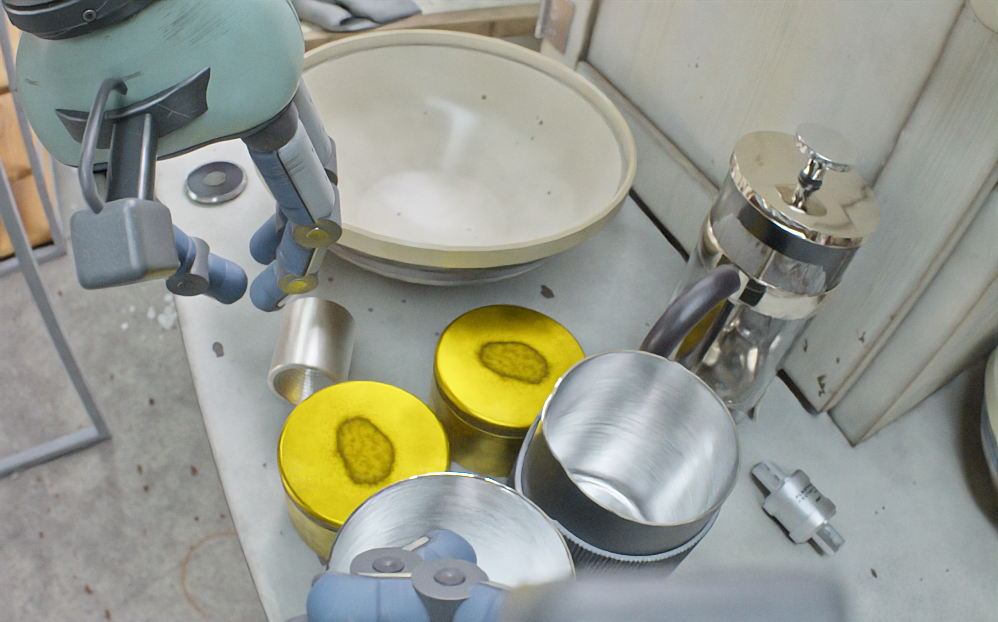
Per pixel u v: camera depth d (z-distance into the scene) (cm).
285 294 27.3
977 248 29.0
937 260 29.9
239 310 39.9
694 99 43.8
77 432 116.3
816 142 27.9
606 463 34.6
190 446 122.5
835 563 33.7
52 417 119.8
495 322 35.6
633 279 46.6
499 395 32.6
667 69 45.3
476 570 14.1
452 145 50.5
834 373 37.5
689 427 29.4
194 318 38.9
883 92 30.9
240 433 34.5
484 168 50.1
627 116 49.5
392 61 48.8
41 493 108.6
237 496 32.1
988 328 38.2
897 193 31.0
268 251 28.6
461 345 34.2
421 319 41.6
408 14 77.7
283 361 33.5
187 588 103.8
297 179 21.6
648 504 34.1
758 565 33.3
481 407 32.0
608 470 35.0
